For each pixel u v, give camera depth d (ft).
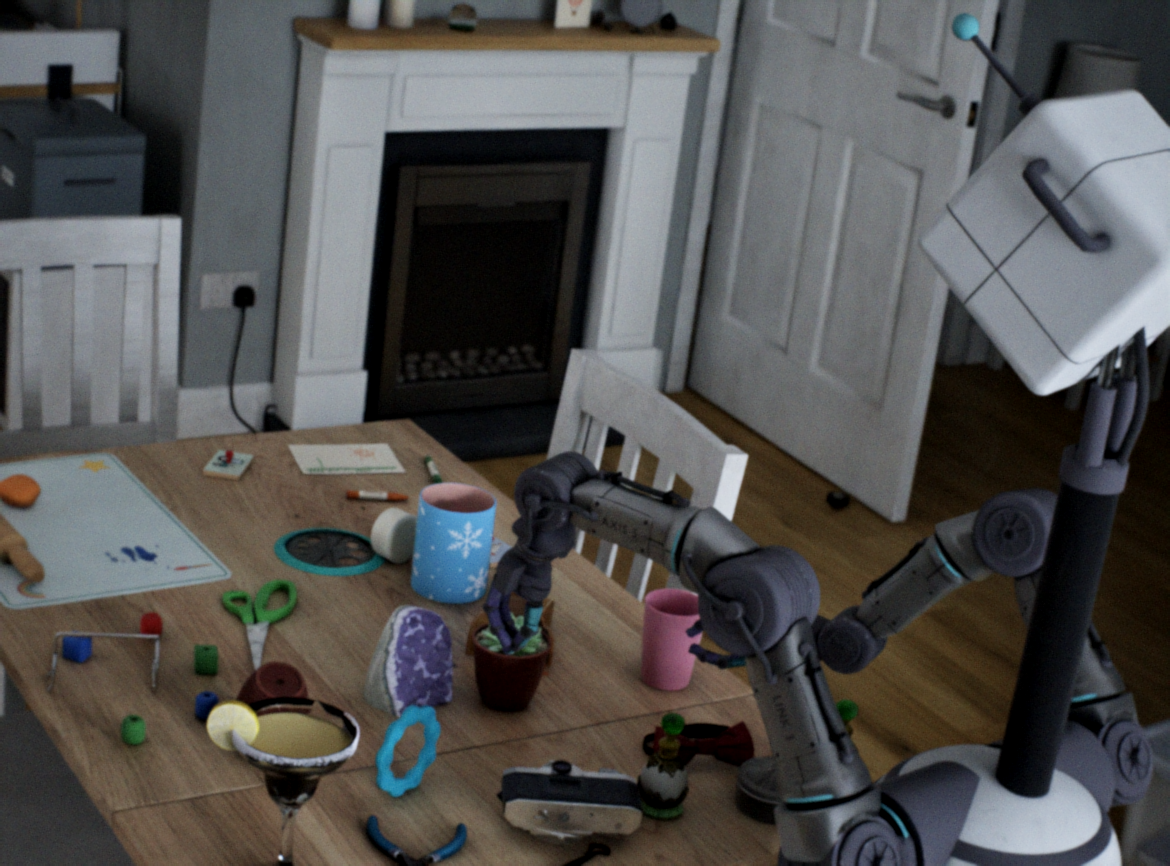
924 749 13.109
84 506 8.960
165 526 8.881
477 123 16.228
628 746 7.641
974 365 20.637
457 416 17.084
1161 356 20.165
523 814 6.878
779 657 5.890
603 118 16.826
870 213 16.437
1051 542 5.888
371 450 9.983
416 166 16.198
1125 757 6.561
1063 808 6.115
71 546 8.576
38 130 15.249
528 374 17.475
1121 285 5.351
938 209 15.702
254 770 7.144
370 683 7.671
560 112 16.567
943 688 13.941
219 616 8.187
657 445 9.514
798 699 5.877
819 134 16.965
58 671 7.597
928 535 16.405
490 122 16.286
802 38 16.997
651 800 7.157
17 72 16.241
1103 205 5.340
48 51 16.316
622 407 9.717
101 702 7.431
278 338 16.412
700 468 9.158
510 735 7.609
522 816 6.881
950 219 5.650
